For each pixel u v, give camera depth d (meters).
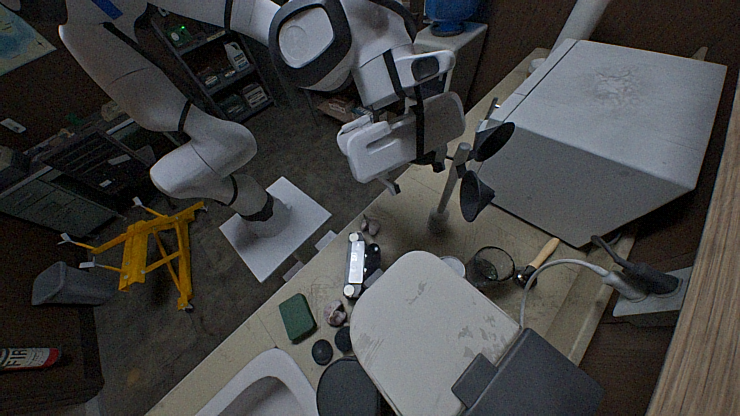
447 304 0.252
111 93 0.372
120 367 1.377
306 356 0.480
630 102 0.393
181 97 0.432
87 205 1.858
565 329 0.384
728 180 0.053
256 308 1.449
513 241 0.541
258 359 0.486
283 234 0.759
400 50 0.243
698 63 0.422
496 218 0.582
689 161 0.309
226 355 0.508
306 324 0.488
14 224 1.617
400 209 0.648
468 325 0.237
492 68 1.225
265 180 2.119
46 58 1.621
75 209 1.813
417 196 0.663
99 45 0.335
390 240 0.599
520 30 1.023
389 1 0.214
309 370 0.465
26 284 1.394
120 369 1.370
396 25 0.237
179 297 1.586
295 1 0.227
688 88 0.388
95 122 1.827
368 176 0.314
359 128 0.300
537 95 0.445
